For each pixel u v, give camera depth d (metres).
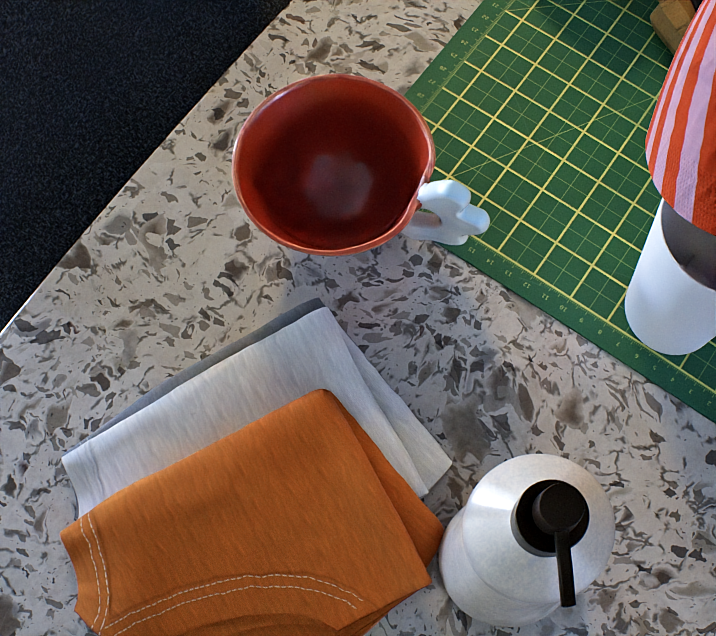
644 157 0.669
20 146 0.872
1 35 0.786
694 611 0.576
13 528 0.596
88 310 0.640
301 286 0.644
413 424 0.595
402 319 0.636
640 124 0.677
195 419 0.594
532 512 0.434
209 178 0.669
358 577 0.573
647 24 0.704
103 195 0.947
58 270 0.649
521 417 0.616
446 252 0.650
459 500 0.600
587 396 0.620
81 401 0.621
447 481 0.604
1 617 0.579
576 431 0.613
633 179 0.664
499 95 0.685
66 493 0.603
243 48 0.995
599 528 0.466
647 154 0.503
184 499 0.571
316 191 0.648
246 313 0.639
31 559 0.590
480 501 0.474
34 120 0.872
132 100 0.955
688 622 0.574
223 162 0.672
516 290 0.640
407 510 0.578
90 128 0.934
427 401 0.620
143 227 0.658
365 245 0.578
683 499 0.598
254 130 0.606
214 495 0.572
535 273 0.643
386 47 0.700
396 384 0.623
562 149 0.671
